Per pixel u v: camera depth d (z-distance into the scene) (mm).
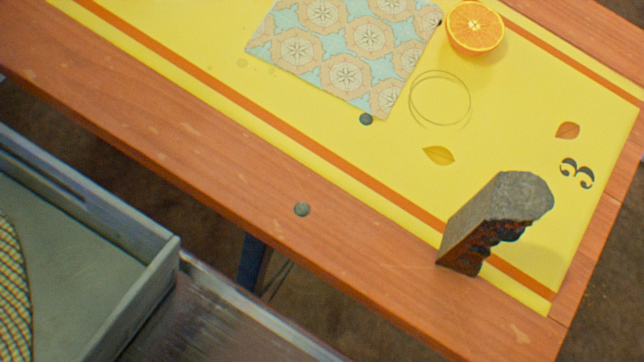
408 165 901
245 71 907
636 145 998
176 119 857
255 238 943
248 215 825
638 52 1077
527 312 850
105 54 874
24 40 857
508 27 1040
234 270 1549
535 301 858
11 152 798
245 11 948
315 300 1560
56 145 1581
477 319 832
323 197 856
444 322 821
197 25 921
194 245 1553
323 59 940
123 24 897
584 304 1703
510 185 748
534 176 748
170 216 1569
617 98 1027
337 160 881
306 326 1531
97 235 776
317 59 937
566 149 967
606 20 1091
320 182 864
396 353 1549
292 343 782
